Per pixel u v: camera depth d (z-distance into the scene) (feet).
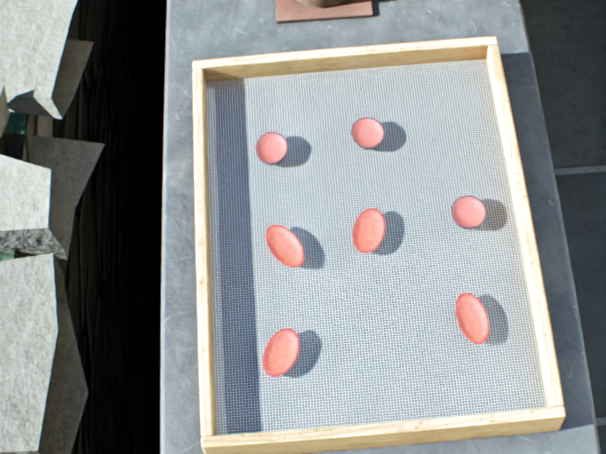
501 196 4.251
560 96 6.707
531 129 4.450
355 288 4.103
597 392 5.803
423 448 3.854
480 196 4.256
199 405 3.976
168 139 4.522
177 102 4.607
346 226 4.287
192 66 4.691
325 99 4.571
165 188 4.415
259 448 3.791
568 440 3.834
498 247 4.208
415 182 4.362
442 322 4.019
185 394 3.999
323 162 4.429
